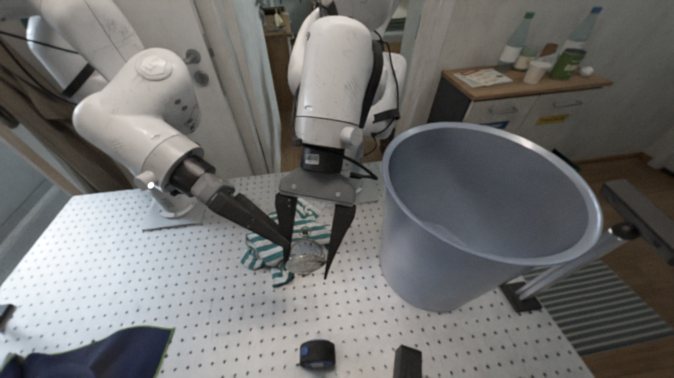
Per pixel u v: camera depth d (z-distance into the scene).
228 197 0.269
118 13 0.349
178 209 0.749
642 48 1.242
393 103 0.556
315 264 0.295
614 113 1.545
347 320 0.541
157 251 0.682
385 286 0.601
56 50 0.455
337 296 0.578
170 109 0.325
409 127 1.398
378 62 0.278
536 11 1.046
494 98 1.014
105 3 0.331
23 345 0.532
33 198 1.803
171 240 0.705
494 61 1.183
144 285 0.615
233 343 0.519
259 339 0.522
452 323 0.529
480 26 1.058
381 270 0.618
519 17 1.054
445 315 0.540
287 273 0.592
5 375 0.479
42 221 1.690
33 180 1.813
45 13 0.311
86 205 0.815
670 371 1.007
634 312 1.159
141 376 0.481
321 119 0.248
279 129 2.188
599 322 1.136
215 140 1.150
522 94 0.998
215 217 0.757
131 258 0.670
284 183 0.287
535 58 1.156
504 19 1.051
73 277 0.638
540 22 1.081
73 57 0.473
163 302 0.584
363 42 0.244
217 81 0.959
